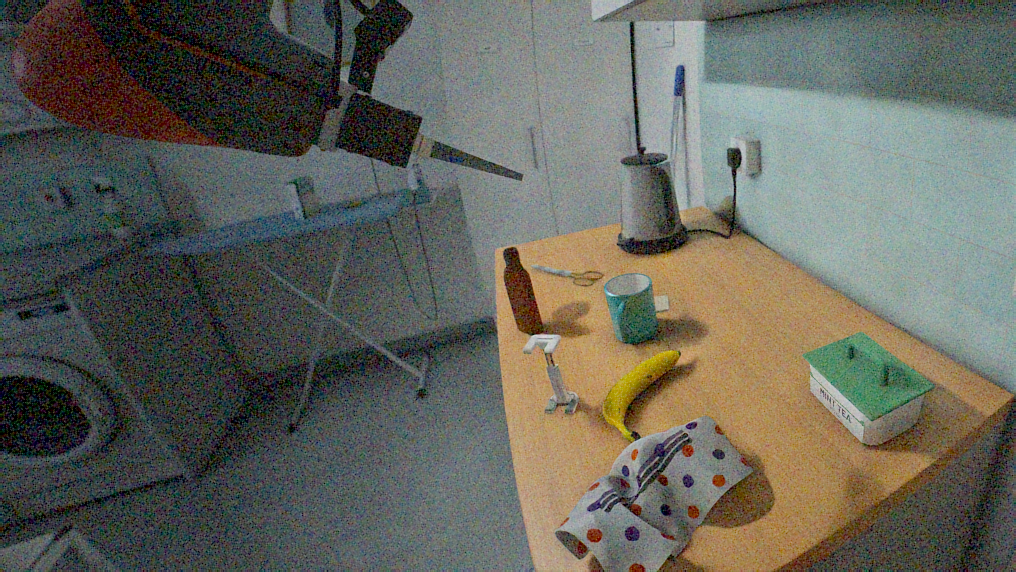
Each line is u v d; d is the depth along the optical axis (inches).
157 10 5.58
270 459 40.27
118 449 26.82
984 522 28.20
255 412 46.75
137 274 31.90
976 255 25.22
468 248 76.58
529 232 66.25
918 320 29.82
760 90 40.14
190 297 40.82
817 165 35.45
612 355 26.57
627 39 69.14
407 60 61.81
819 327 31.03
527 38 59.02
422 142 12.72
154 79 5.84
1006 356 24.62
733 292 35.28
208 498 31.61
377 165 62.16
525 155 63.26
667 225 39.79
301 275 55.38
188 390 36.39
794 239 40.13
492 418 60.03
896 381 21.88
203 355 40.99
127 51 5.23
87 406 23.46
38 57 4.04
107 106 5.27
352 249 61.36
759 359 27.36
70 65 4.47
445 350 74.03
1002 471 26.33
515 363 24.55
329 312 52.49
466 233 75.81
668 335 29.20
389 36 11.45
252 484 35.84
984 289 25.16
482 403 62.70
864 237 32.63
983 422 22.30
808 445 20.83
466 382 66.70
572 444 19.31
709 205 54.20
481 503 45.22
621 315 25.86
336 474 42.12
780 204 40.90
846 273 35.10
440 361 70.64
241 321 48.52
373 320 65.62
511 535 42.08
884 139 29.27
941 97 25.11
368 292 64.39
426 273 71.68
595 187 72.01
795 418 22.62
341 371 61.60
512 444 18.55
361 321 64.01
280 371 53.61
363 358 64.58
